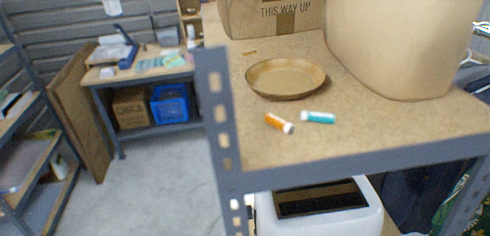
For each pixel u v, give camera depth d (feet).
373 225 1.838
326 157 1.225
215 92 0.958
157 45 9.655
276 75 1.834
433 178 3.062
